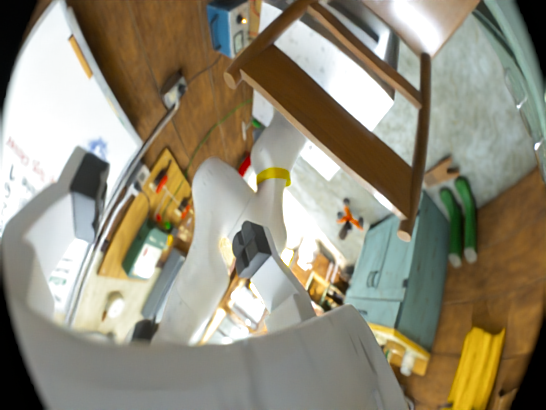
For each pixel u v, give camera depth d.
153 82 0.527
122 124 0.450
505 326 0.237
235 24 0.568
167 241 0.937
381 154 0.251
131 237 0.707
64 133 0.243
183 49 0.578
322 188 1.959
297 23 0.347
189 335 0.306
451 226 0.848
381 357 0.071
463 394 0.292
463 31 0.337
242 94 1.197
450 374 0.473
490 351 0.258
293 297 0.072
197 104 0.833
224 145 1.309
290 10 0.265
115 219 0.587
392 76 0.289
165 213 0.931
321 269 3.292
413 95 0.279
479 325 0.430
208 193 0.336
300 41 0.378
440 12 0.214
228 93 1.039
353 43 0.296
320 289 2.804
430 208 1.023
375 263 1.316
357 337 0.073
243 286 9.881
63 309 0.312
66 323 0.321
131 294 0.850
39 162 0.168
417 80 0.678
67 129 0.250
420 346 0.727
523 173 0.297
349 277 2.903
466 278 0.672
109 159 0.458
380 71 0.291
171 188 0.900
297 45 0.391
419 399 0.580
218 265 0.343
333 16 0.303
